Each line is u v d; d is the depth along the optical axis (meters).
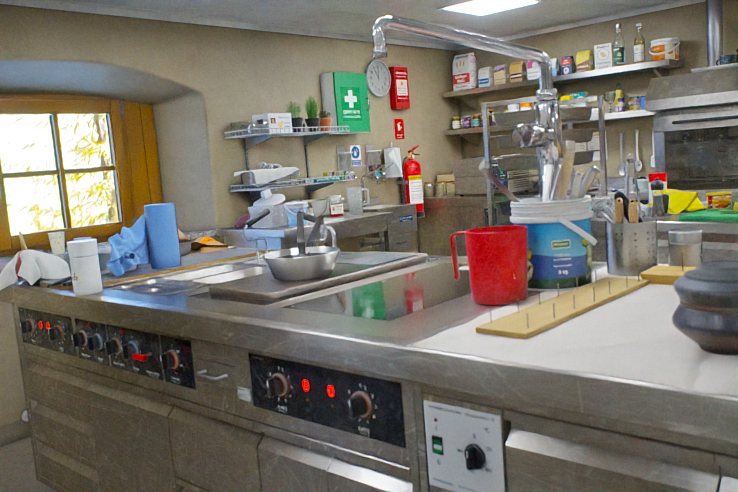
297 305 1.780
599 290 1.604
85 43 3.735
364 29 5.103
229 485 1.850
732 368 1.044
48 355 2.520
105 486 2.349
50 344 2.481
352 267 2.192
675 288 1.138
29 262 2.482
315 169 4.986
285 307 1.767
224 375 1.782
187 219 4.429
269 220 4.365
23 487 2.967
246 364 1.726
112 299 2.088
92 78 3.912
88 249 2.205
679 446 1.039
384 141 5.528
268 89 4.658
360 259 2.333
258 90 4.596
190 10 4.074
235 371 1.764
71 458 2.555
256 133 4.447
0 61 3.439
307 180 4.625
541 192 1.871
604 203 3.190
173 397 1.980
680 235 1.763
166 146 4.397
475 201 5.406
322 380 1.544
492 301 1.599
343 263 2.281
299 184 4.561
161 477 2.087
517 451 1.230
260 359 1.682
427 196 5.949
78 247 2.192
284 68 4.756
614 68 5.005
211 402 1.860
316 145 4.989
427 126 5.930
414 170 5.546
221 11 4.162
